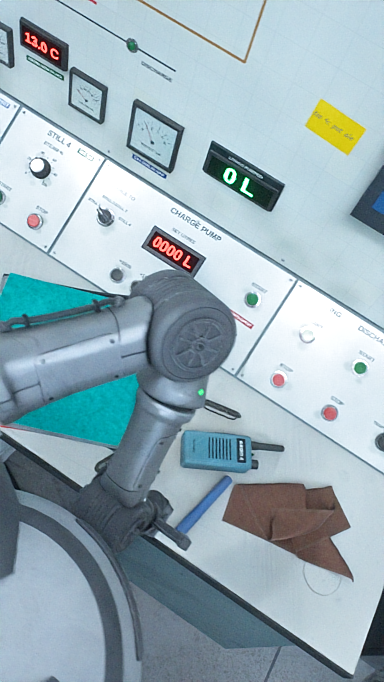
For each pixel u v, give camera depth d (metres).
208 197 0.992
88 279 1.060
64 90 0.991
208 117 0.872
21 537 0.378
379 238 0.864
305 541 0.904
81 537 0.411
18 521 0.388
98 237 1.057
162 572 1.146
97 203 1.057
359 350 1.003
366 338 1.002
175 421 0.524
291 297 1.017
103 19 0.846
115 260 1.054
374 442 1.000
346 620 0.863
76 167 1.063
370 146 0.766
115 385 0.956
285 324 1.018
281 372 1.013
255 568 0.871
